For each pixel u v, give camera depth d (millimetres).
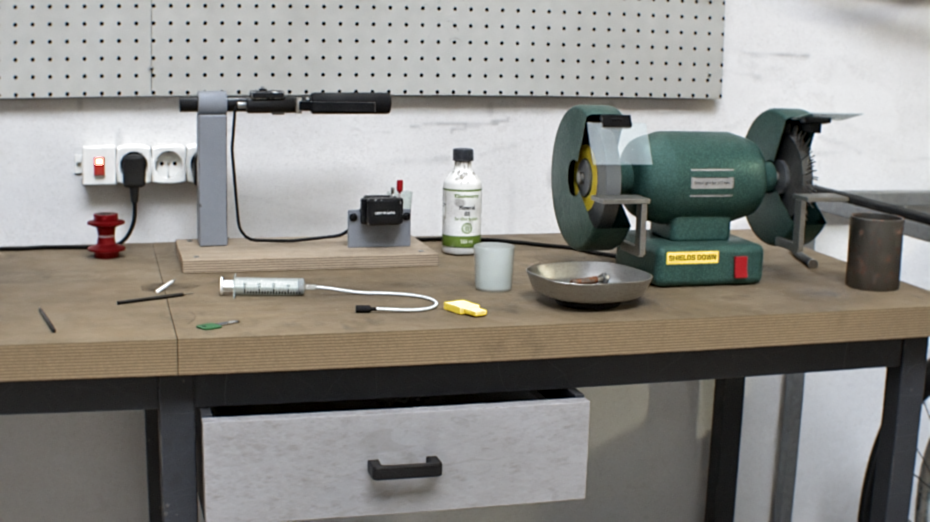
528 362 1540
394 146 2041
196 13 1903
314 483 1452
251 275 1732
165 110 1941
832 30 2199
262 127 1984
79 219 1937
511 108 2078
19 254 1848
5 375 1343
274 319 1484
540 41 2045
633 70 2094
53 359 1353
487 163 2085
